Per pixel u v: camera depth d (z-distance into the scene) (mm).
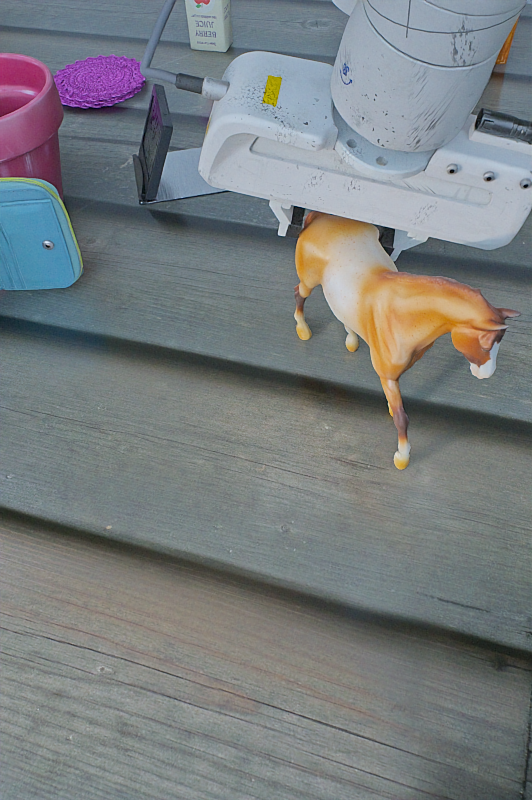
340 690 396
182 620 427
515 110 795
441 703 389
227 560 451
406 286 412
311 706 391
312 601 431
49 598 440
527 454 493
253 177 421
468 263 628
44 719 394
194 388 548
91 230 687
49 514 480
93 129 813
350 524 464
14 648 421
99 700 399
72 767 377
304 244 477
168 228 683
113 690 402
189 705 395
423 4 287
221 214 694
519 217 417
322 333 580
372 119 344
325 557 449
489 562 442
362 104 341
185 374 558
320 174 410
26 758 381
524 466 486
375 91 331
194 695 398
